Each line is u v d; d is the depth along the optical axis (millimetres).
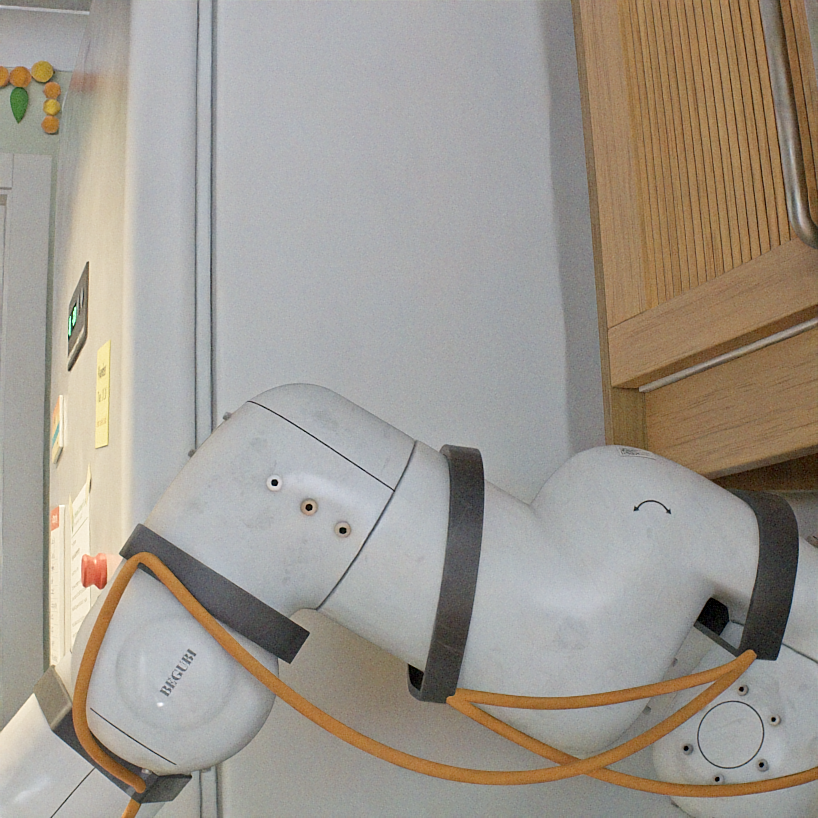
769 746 494
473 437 942
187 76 944
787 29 676
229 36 956
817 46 552
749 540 505
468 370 952
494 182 990
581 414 969
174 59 943
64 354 1311
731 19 734
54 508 1367
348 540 496
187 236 919
